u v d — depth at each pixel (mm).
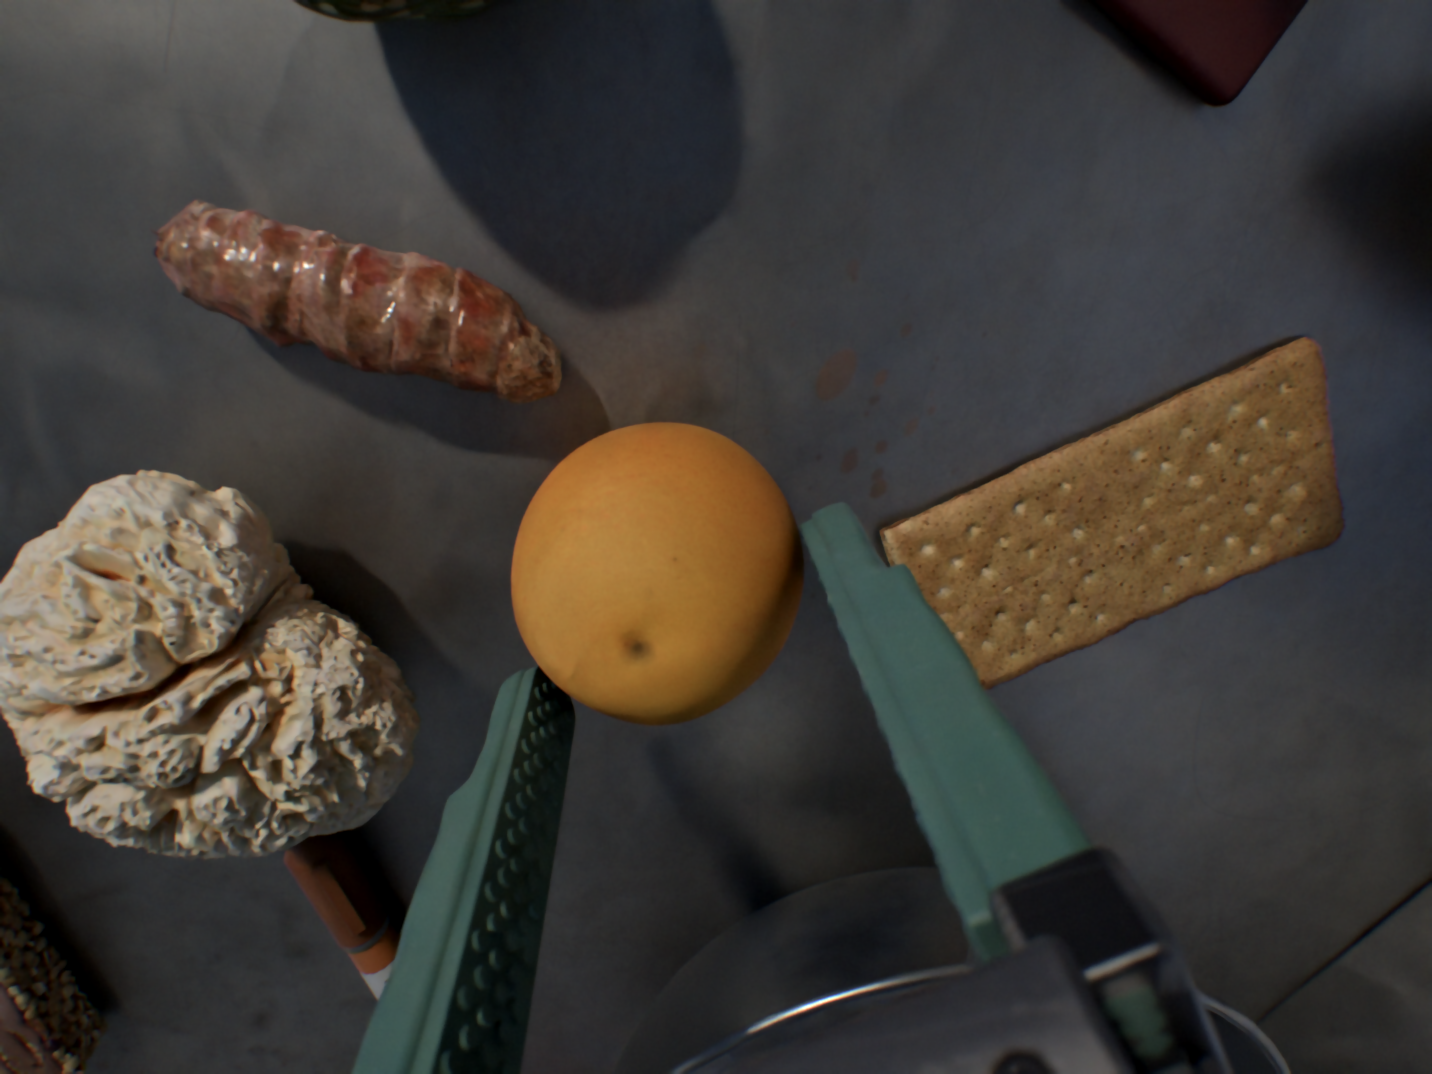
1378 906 297
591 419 189
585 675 143
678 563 135
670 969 277
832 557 139
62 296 168
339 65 154
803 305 182
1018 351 192
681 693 142
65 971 247
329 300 149
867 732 239
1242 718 250
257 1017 269
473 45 155
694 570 136
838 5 157
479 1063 98
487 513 197
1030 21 162
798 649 224
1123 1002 62
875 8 158
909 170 172
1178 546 213
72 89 152
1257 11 157
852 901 213
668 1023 210
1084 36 164
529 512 155
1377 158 179
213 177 161
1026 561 211
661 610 135
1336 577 229
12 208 160
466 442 189
